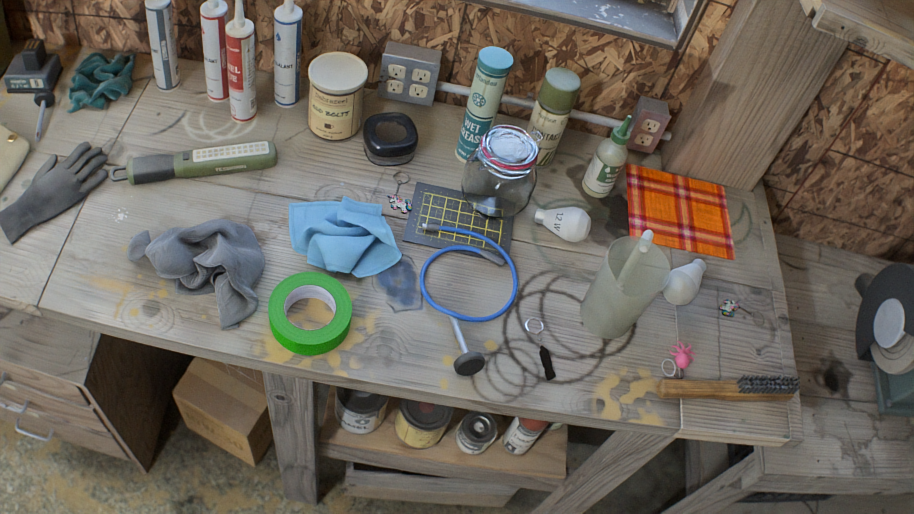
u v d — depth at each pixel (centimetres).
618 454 128.0
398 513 183.8
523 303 116.1
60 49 131.9
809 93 119.5
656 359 114.3
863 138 133.5
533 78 133.5
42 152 116.1
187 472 178.3
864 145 135.0
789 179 146.6
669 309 120.7
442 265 117.6
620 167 126.0
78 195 110.3
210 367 172.6
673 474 203.8
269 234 115.0
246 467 182.9
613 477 138.8
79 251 105.9
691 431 108.2
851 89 123.9
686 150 135.7
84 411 138.6
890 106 125.3
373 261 115.4
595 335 115.0
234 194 118.3
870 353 133.0
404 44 129.2
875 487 132.9
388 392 105.7
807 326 146.1
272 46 132.5
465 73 134.2
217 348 101.6
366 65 134.8
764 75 118.1
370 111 135.2
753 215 138.3
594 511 193.3
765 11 107.2
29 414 150.6
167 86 128.2
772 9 106.7
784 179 146.8
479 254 119.7
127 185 115.2
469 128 124.9
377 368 104.8
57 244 105.7
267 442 185.7
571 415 106.2
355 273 112.9
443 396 104.7
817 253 159.8
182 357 197.7
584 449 204.3
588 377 110.2
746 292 126.1
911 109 124.7
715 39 120.5
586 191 132.4
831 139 135.3
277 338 103.5
